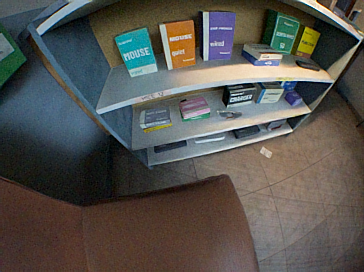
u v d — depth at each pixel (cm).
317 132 75.8
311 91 46.7
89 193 56.5
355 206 32.7
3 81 11.4
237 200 27.7
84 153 60.9
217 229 22.2
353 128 65.3
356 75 52.3
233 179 72.2
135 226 25.8
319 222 43.1
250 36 38.7
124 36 25.0
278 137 80.7
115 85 36.0
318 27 23.0
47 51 13.6
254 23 33.1
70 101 54.1
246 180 70.5
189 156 73.2
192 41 28.9
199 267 18.5
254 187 67.4
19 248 7.2
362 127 60.7
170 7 28.4
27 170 25.3
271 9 25.8
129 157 89.1
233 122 53.9
